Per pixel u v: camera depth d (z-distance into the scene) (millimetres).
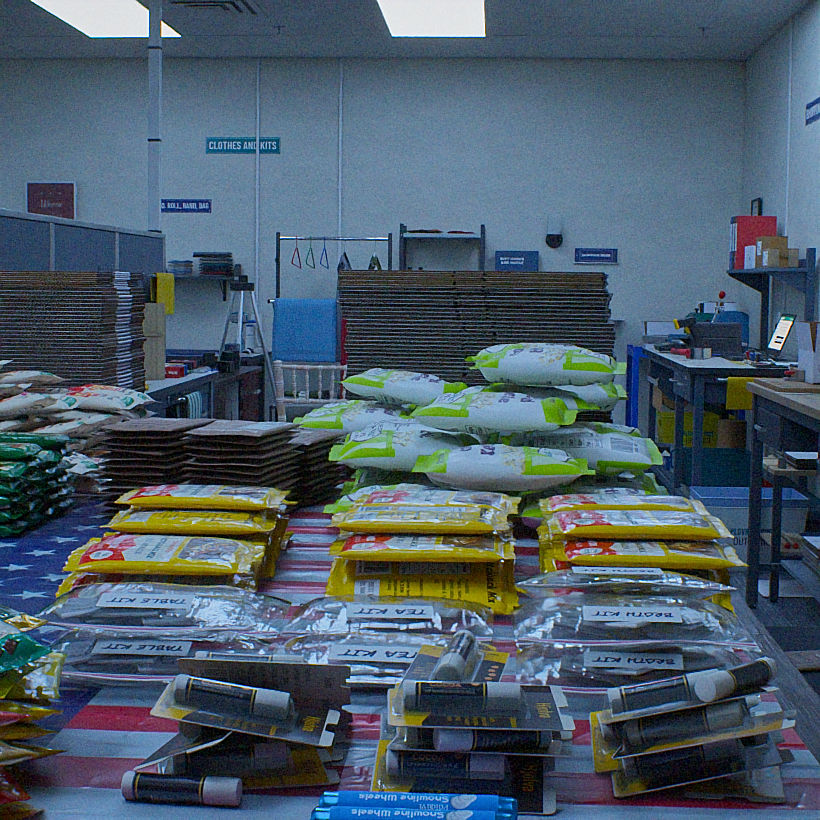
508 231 9428
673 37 8456
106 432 1784
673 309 9408
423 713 812
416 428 1967
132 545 1319
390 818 688
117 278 2652
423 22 8055
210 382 5655
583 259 9396
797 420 4624
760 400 5279
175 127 9498
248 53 9269
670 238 9371
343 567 1320
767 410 5150
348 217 9481
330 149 9451
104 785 830
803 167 7466
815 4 7207
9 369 2562
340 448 1853
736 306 8983
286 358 8856
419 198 9444
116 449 1765
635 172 9348
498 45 8855
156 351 5111
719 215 9340
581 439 1826
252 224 9522
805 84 7434
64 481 1798
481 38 8611
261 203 9507
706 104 9285
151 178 7030
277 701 829
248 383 6815
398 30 8319
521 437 1884
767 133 8484
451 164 9413
